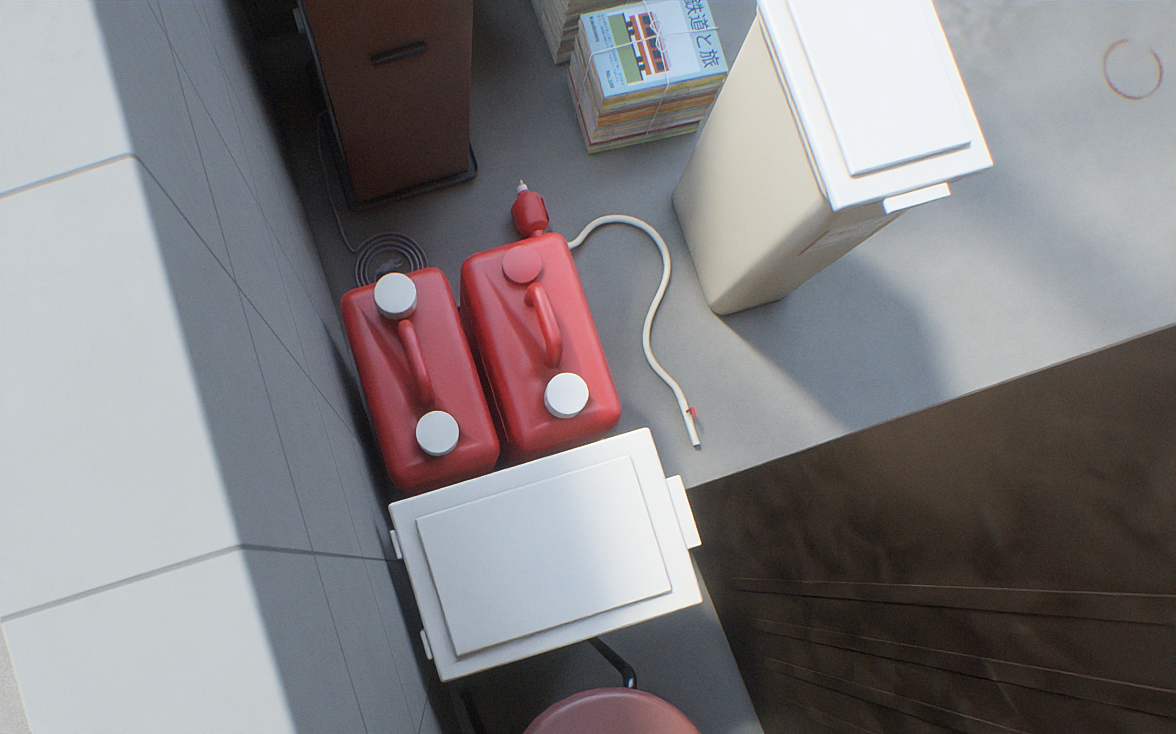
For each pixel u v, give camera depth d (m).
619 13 1.047
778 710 1.041
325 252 1.191
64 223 0.250
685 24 1.046
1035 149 1.199
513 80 1.204
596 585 0.722
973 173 0.754
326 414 0.611
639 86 1.042
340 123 0.953
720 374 1.182
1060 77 1.205
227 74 0.620
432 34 0.838
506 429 0.879
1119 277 1.189
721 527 0.991
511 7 1.210
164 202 0.273
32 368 0.248
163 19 0.385
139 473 0.246
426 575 0.731
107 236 0.250
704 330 1.185
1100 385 0.371
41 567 0.245
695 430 1.165
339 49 0.818
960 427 0.483
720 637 1.163
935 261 1.190
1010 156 1.199
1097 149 1.200
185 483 0.246
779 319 1.186
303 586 0.322
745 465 1.175
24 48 0.253
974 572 0.524
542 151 1.199
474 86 1.204
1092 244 1.192
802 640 0.871
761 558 0.899
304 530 0.363
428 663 0.904
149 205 0.253
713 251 1.097
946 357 1.183
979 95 1.204
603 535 0.724
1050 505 0.433
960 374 1.182
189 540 0.245
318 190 1.196
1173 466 0.348
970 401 0.465
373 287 0.842
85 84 0.252
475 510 0.725
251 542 0.258
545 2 1.146
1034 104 1.203
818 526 0.729
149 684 0.243
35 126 0.252
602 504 0.726
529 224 1.133
